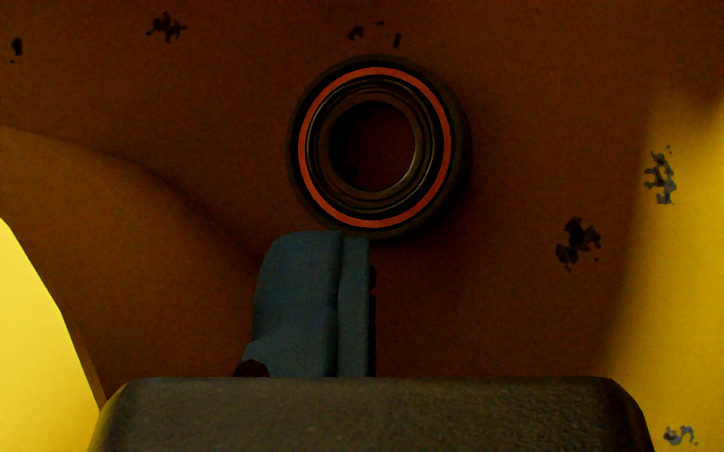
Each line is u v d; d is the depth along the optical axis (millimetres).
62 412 157
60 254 166
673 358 208
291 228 229
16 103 248
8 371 159
